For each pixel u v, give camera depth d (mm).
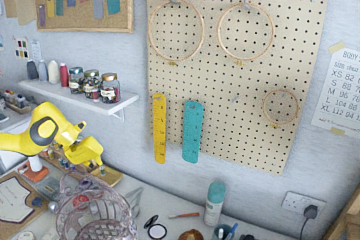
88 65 928
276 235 809
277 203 783
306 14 478
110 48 832
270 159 696
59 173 1064
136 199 963
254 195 816
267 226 853
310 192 700
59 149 1152
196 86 709
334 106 556
